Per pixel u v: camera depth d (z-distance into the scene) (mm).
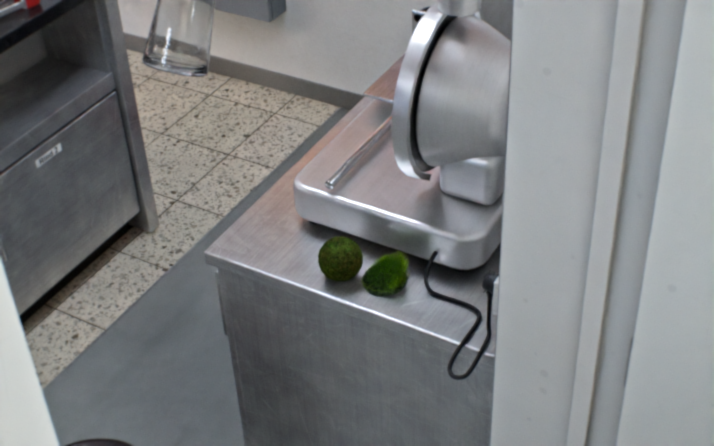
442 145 1810
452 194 1908
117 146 3202
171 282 3273
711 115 1165
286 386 2103
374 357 1912
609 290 1428
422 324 1803
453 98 1761
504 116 1775
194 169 3743
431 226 1859
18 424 348
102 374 2976
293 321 1975
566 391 1575
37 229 2992
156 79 4249
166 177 3713
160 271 3316
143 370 2982
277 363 2075
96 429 2817
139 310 3179
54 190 3010
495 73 1761
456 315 1816
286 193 2113
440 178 1906
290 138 3870
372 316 1837
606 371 1512
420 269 1915
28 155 2881
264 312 2006
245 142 3863
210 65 4256
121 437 2792
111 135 3163
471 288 1868
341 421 2073
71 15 3034
